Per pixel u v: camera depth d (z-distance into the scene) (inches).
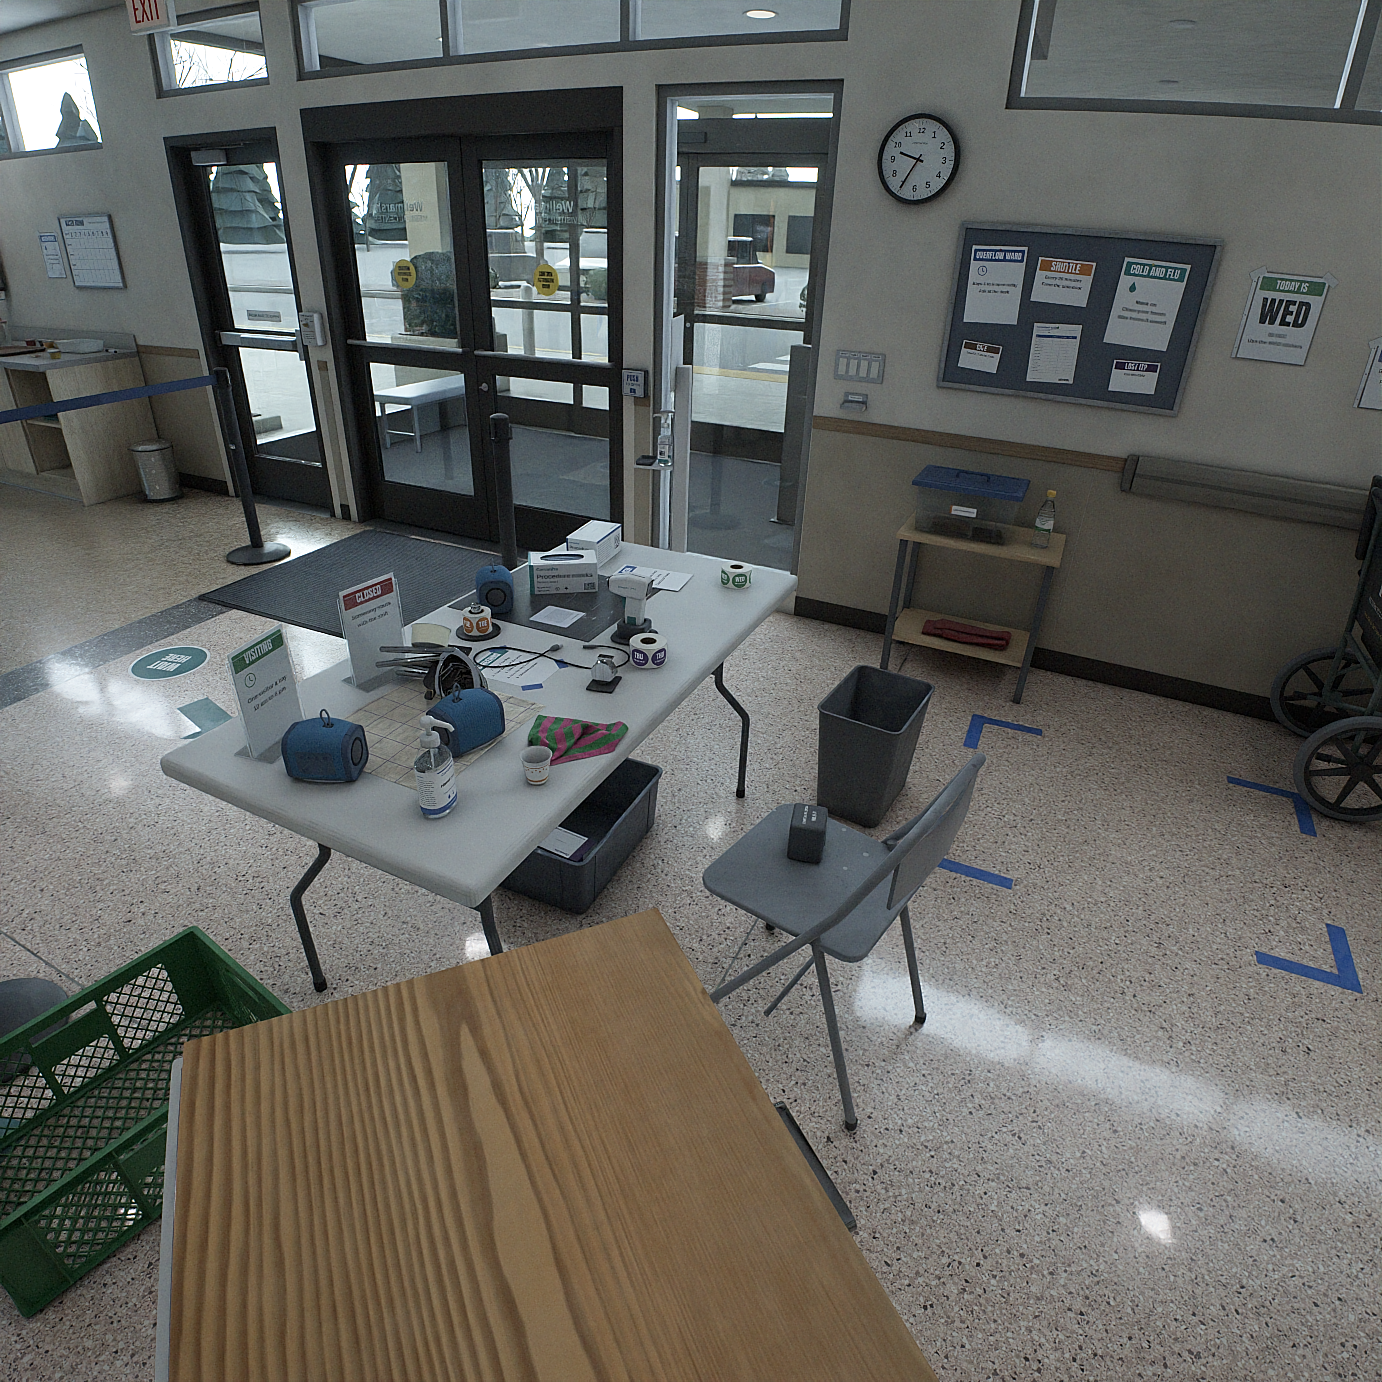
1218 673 129.49
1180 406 116.07
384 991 40.11
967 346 124.43
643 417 153.91
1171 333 112.25
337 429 188.50
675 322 108.20
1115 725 126.12
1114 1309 54.88
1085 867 96.73
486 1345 26.99
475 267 159.22
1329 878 95.80
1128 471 121.50
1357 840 102.39
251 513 171.80
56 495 213.32
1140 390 116.91
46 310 216.73
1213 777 114.31
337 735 56.37
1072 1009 78.30
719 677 97.58
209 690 125.62
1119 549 128.14
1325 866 97.75
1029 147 110.17
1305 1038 75.36
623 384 150.97
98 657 133.78
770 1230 30.82
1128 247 110.01
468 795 57.18
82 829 95.67
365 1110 34.50
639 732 65.76
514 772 59.80
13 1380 47.75
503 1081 36.08
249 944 81.66
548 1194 31.75
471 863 51.11
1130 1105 69.20
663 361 148.88
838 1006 78.08
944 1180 63.25
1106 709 130.45
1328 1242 58.58
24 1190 58.33
